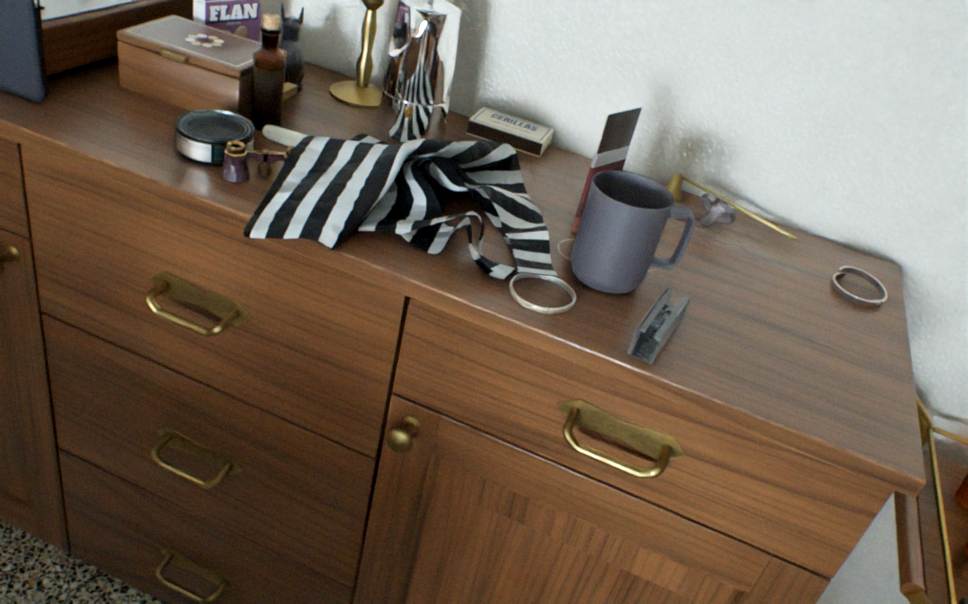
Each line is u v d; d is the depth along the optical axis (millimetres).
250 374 970
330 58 1240
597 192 806
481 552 973
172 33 1023
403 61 1003
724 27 1019
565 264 888
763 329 859
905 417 777
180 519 1169
